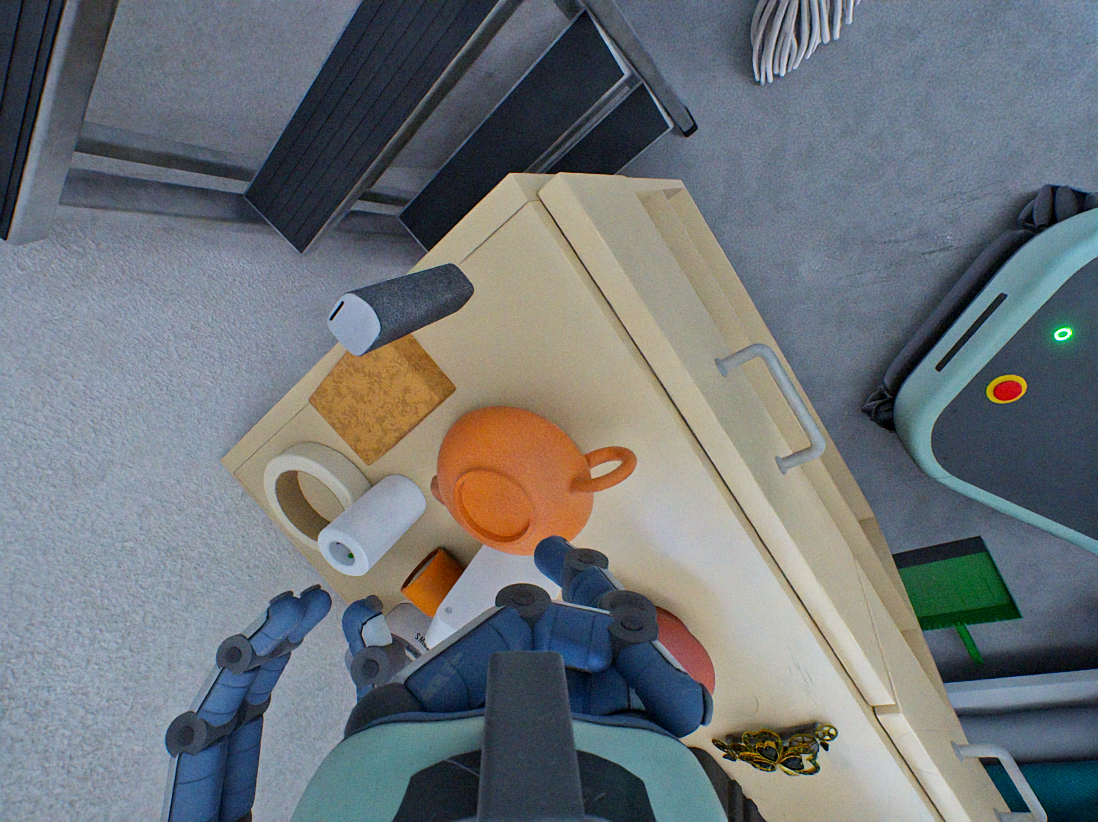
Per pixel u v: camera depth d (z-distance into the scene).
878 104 0.838
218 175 0.492
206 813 0.192
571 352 0.290
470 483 0.275
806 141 0.894
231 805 0.209
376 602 0.220
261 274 0.603
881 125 0.849
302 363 0.595
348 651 0.419
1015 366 0.724
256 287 0.590
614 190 0.346
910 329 0.971
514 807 0.062
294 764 0.418
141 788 0.345
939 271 0.913
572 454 0.265
